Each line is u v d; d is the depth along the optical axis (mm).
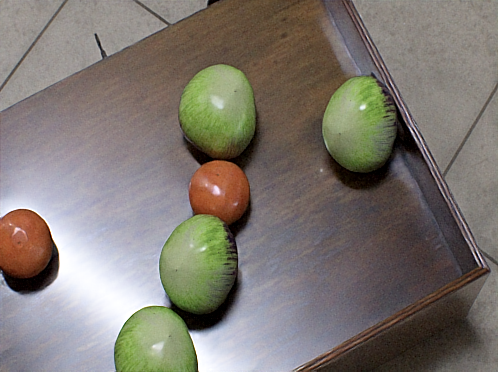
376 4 1443
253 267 1241
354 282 1236
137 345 1146
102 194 1266
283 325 1222
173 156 1279
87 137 1286
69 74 1416
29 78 1414
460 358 1309
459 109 1400
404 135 1245
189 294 1170
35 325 1222
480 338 1316
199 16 1330
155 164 1276
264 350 1214
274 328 1221
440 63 1418
